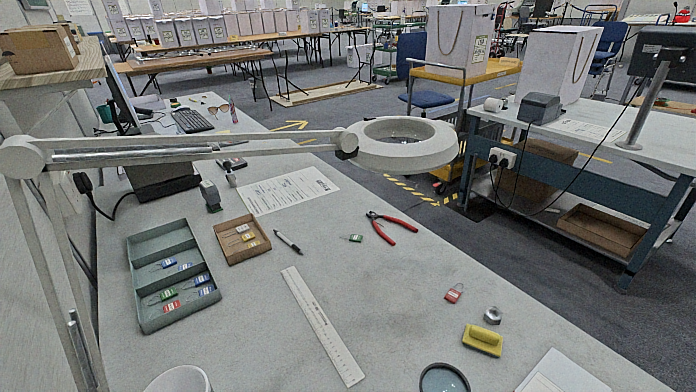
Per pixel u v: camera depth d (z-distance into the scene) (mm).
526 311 633
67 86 628
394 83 5741
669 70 1332
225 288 714
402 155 481
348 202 994
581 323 1504
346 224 898
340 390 519
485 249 1960
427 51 2255
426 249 798
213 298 672
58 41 601
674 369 1309
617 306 1576
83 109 1805
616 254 1649
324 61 8029
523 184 2105
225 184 1122
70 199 717
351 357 563
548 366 535
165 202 1035
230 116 2056
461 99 2079
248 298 687
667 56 1253
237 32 6837
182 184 1077
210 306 673
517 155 1858
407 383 524
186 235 878
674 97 4416
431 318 628
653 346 1395
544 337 584
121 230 914
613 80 5334
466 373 535
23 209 307
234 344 596
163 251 793
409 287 696
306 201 1008
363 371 544
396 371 542
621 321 1505
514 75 5922
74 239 793
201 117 1997
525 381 516
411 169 483
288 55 9130
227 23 6662
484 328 605
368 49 7217
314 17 6693
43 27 678
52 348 494
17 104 771
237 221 898
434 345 579
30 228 316
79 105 1719
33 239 321
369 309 651
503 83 5442
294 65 7703
